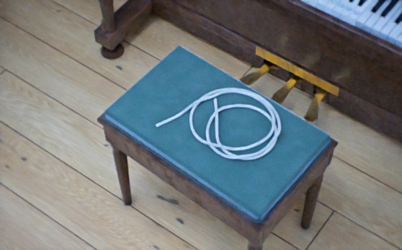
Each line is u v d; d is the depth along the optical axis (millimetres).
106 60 2895
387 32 1958
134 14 2864
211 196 1974
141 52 2918
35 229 2460
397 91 2425
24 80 2840
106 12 2729
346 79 2537
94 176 2580
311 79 2636
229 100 2120
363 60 2424
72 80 2837
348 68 2494
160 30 2986
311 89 2677
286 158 2001
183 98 2126
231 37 2757
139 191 2542
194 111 2098
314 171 2031
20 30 2994
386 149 2634
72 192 2542
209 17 2770
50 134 2688
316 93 2787
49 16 3039
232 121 2076
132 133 2073
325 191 2535
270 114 2089
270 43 2655
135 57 2902
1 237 2444
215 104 2103
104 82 2829
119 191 2543
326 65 2551
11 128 2708
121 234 2445
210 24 2781
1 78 2846
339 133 2677
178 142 2035
